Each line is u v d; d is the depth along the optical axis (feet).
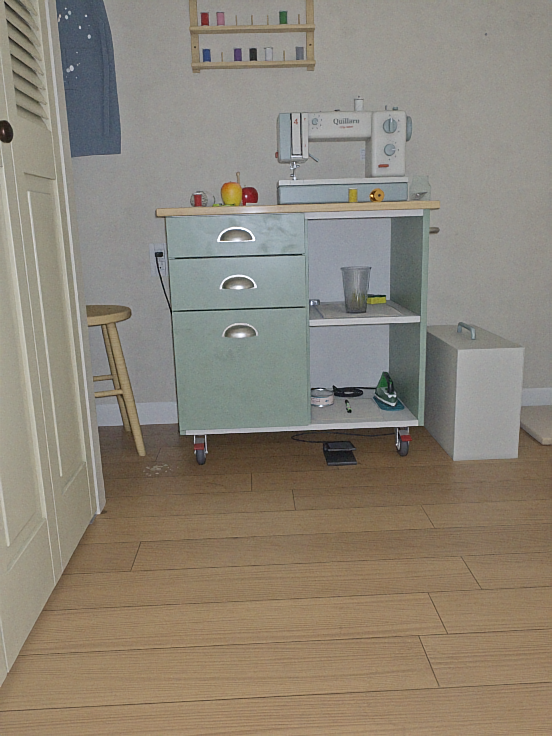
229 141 6.848
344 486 5.604
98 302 7.198
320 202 6.135
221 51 6.636
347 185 6.106
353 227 6.960
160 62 6.638
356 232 6.974
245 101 6.760
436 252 7.217
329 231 6.960
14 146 3.626
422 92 6.809
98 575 4.276
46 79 4.255
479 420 6.035
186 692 3.177
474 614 3.737
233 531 4.837
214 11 6.545
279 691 3.165
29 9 4.033
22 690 3.224
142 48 6.600
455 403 5.998
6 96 3.533
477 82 6.808
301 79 6.731
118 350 6.312
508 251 7.246
